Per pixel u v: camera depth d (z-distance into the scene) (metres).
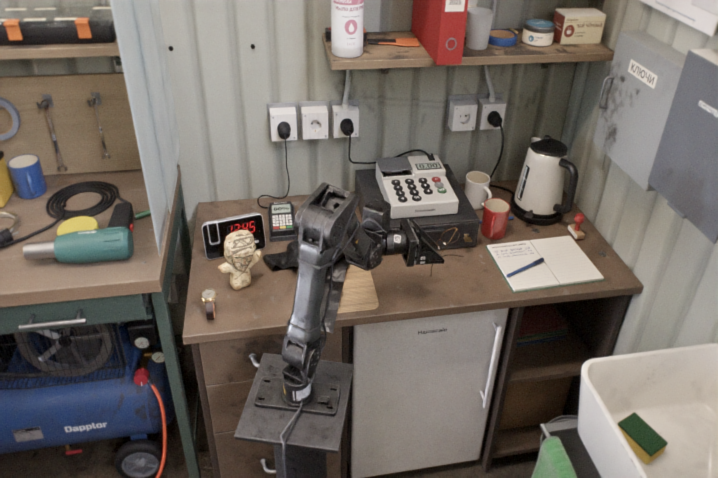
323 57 1.749
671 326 1.548
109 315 1.443
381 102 1.871
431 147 1.977
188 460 1.780
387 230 1.427
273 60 1.737
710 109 1.202
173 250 1.663
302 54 1.732
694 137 1.252
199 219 1.835
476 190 1.892
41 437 1.793
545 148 1.796
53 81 1.622
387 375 1.717
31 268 1.407
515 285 1.613
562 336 1.945
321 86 1.794
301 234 1.154
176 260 2.017
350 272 1.645
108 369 1.762
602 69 1.777
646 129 1.487
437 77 1.850
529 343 1.919
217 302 1.532
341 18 1.480
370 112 1.868
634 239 1.680
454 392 1.813
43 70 1.620
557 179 1.814
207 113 1.773
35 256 1.389
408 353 1.686
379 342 1.641
